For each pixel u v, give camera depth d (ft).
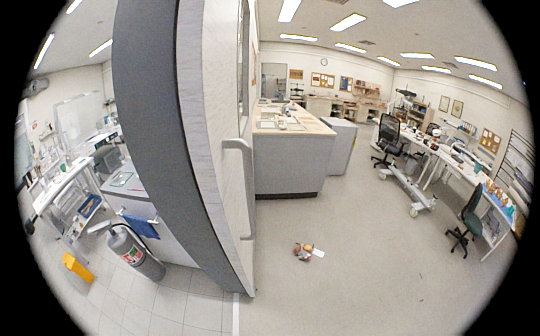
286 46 15.350
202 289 2.713
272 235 4.543
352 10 5.411
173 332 1.367
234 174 1.421
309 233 4.618
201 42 0.481
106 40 4.148
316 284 3.051
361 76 17.472
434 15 2.112
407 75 14.466
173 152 0.843
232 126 1.318
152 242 2.554
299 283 3.111
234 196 1.380
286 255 3.905
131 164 2.590
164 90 0.653
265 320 2.186
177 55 0.490
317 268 3.488
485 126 4.440
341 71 17.147
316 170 5.420
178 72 0.531
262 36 13.106
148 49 0.514
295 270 3.467
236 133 1.545
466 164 4.241
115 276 1.963
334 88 18.326
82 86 5.748
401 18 4.104
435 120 11.372
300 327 2.002
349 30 8.632
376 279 2.856
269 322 2.141
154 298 2.021
